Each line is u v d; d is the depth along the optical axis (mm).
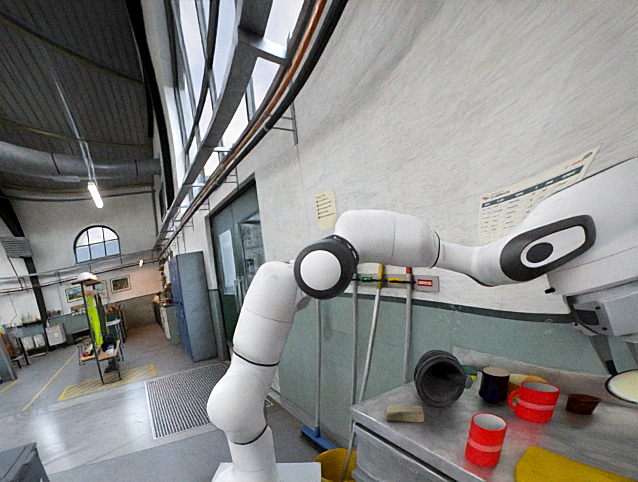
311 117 1452
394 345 1462
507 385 721
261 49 1407
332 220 1613
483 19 794
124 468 2180
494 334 923
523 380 739
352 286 1644
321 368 2182
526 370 824
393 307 1400
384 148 1105
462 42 828
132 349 6716
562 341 742
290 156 1764
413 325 1309
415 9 927
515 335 850
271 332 585
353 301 1595
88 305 4651
